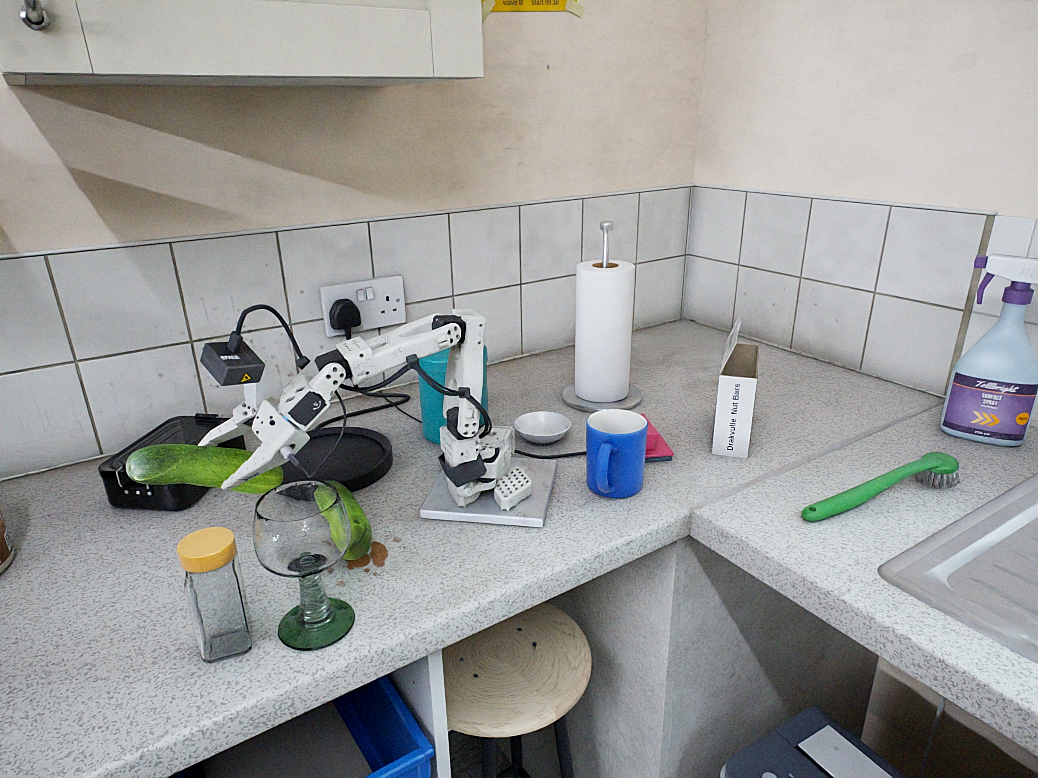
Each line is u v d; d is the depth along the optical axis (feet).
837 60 4.007
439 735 2.768
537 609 3.841
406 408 3.913
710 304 5.171
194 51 2.285
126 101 3.073
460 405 2.613
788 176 4.427
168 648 2.203
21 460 3.258
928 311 3.863
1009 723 1.977
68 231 3.104
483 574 2.509
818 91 4.140
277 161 3.483
